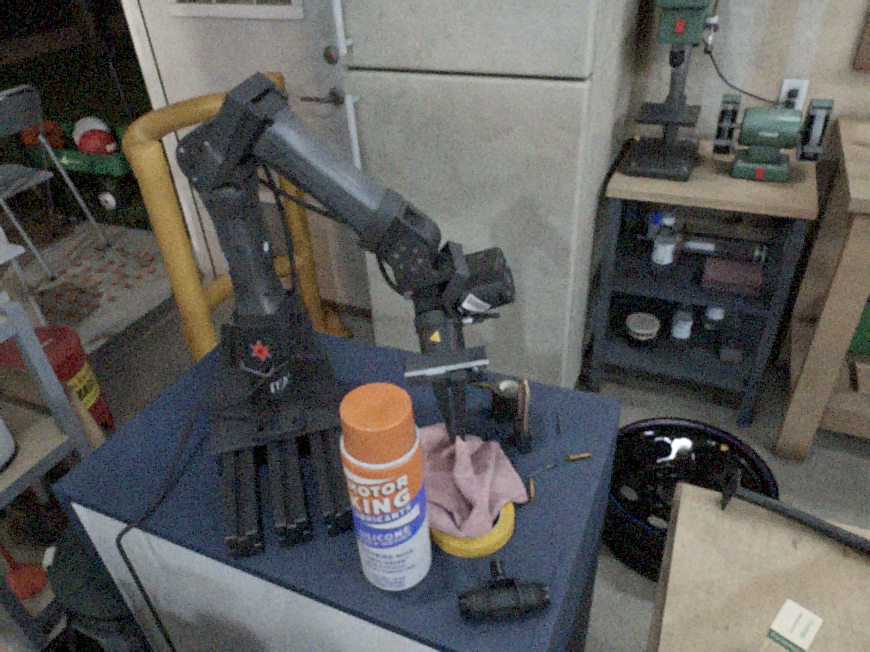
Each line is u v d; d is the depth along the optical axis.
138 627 1.103
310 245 2.557
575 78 1.618
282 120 0.706
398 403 0.638
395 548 0.702
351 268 2.774
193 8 2.406
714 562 0.910
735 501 0.994
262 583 0.823
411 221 0.765
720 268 2.114
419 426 0.968
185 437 0.917
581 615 1.061
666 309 2.531
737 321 2.439
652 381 2.431
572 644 1.003
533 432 0.944
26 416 1.727
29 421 1.709
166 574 0.942
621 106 2.090
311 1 2.188
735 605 0.857
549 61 1.583
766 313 1.966
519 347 2.107
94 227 3.867
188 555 0.871
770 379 2.402
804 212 1.756
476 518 0.765
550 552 0.776
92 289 3.251
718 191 1.871
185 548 0.832
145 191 1.680
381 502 0.658
